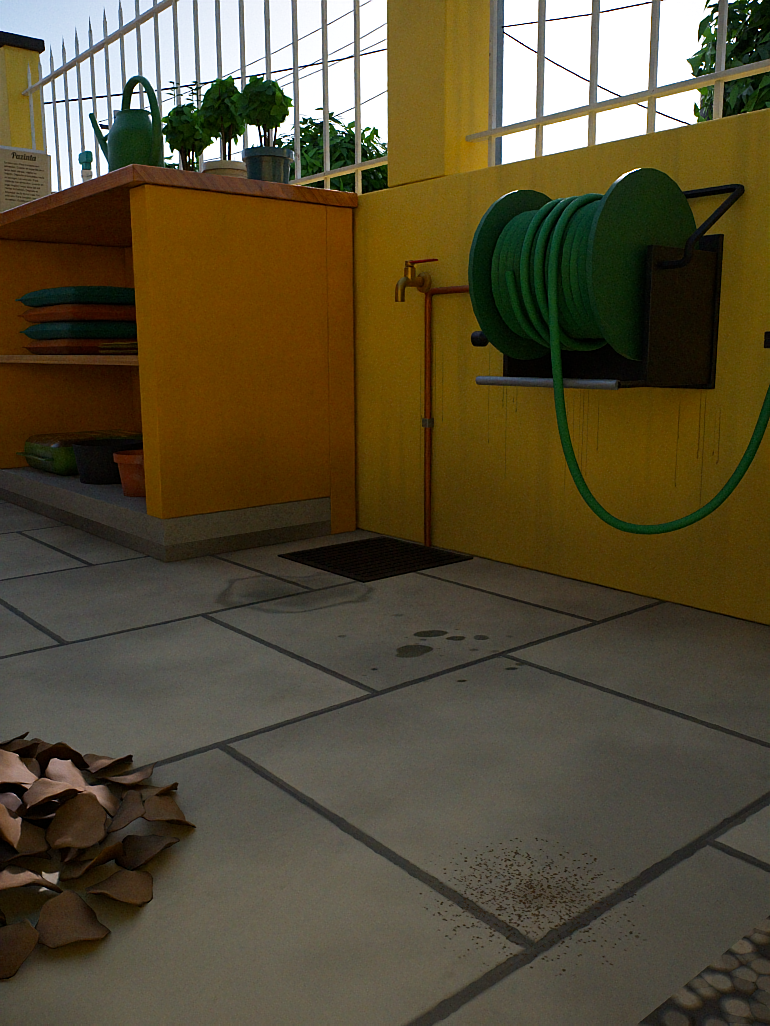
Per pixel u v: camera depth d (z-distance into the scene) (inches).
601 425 68.98
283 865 32.84
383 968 27.33
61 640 58.48
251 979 26.88
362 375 90.50
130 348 87.53
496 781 39.13
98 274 117.62
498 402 76.84
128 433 112.99
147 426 78.67
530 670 52.57
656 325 56.24
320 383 87.65
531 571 75.82
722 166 59.07
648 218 55.91
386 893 31.12
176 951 28.15
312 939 28.70
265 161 85.68
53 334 102.34
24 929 27.85
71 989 26.48
